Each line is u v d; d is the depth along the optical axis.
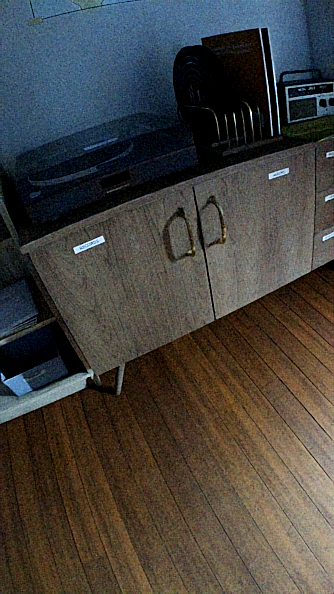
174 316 1.004
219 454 0.927
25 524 0.821
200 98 0.853
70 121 0.980
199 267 0.942
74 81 0.912
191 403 1.090
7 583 0.660
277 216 0.961
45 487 0.923
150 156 0.742
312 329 1.217
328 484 0.768
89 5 0.782
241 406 1.040
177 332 1.046
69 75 0.895
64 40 0.823
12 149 0.949
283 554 0.651
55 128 0.973
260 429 0.961
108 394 1.184
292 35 1.074
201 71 0.777
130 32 0.884
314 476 0.799
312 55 1.143
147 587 0.644
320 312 1.272
